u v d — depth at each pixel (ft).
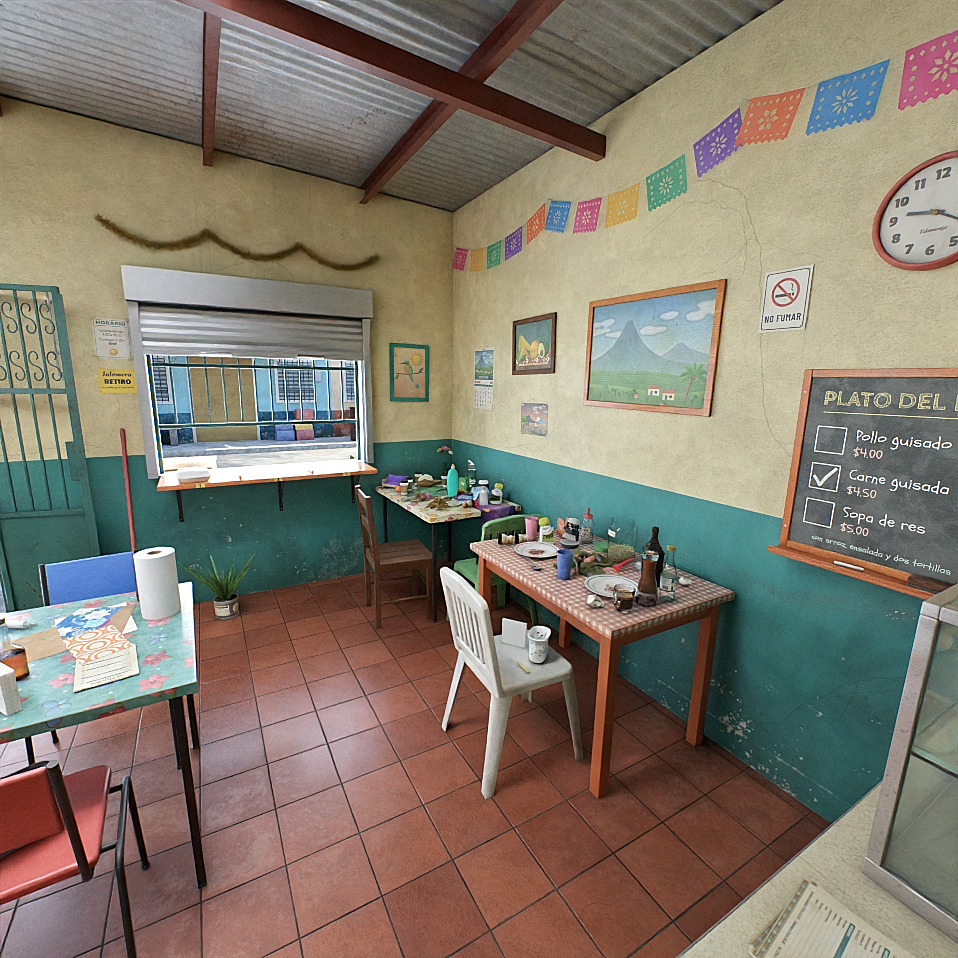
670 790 6.312
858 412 5.215
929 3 4.435
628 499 8.272
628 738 7.239
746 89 5.957
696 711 6.995
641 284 7.633
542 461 10.301
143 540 10.625
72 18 6.419
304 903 4.871
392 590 12.256
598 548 8.126
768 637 6.339
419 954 4.448
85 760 6.643
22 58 7.287
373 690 8.285
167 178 9.677
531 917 4.776
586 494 9.186
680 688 7.656
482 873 5.206
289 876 5.138
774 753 6.397
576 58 6.688
